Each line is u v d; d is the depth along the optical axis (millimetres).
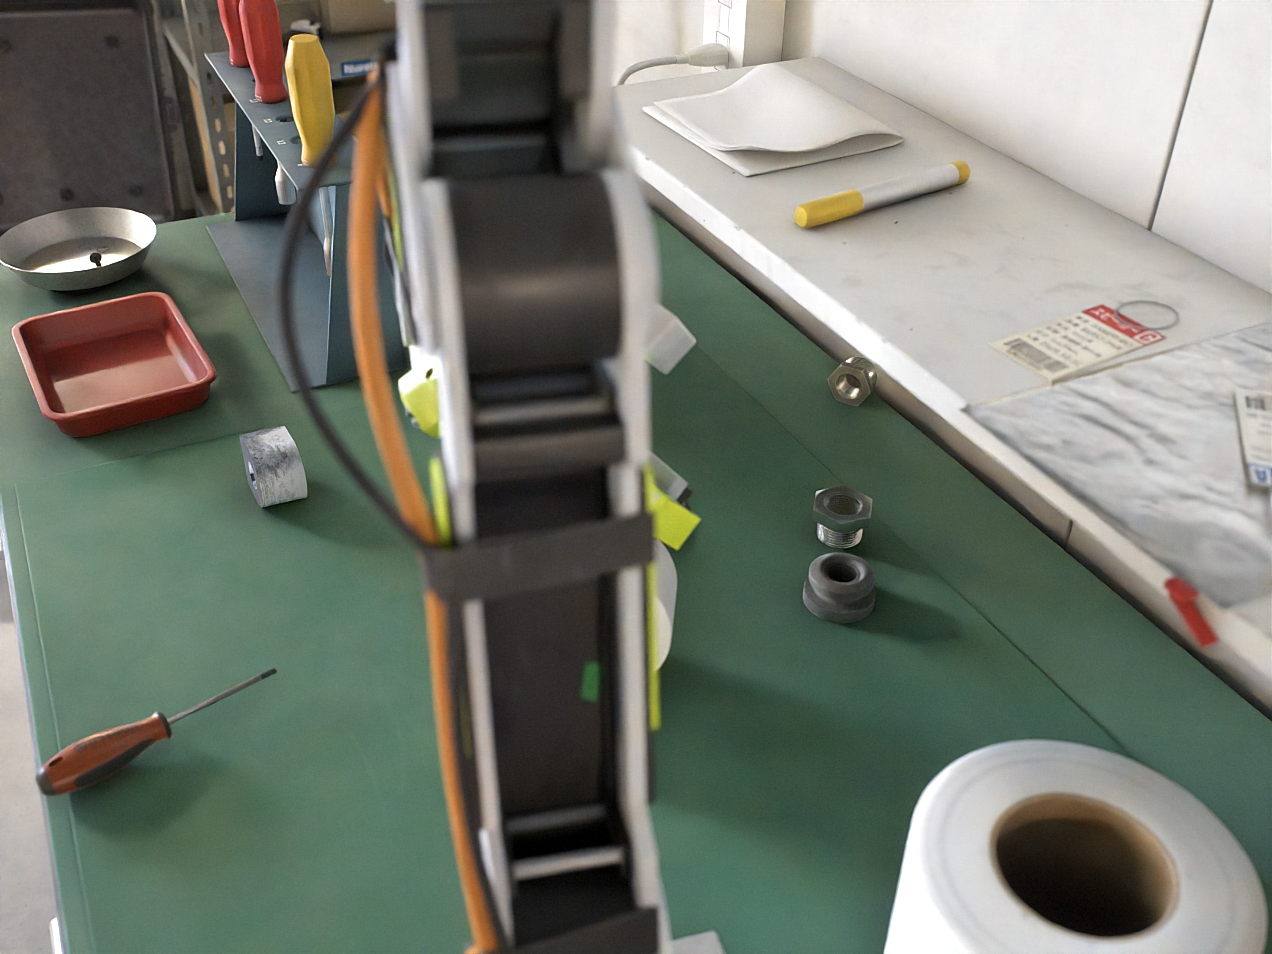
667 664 832
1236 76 736
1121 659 845
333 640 846
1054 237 811
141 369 1123
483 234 353
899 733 786
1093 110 840
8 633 2093
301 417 1069
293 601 877
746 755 770
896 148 931
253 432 965
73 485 983
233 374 1124
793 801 741
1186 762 773
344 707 797
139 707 795
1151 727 796
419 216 361
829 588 858
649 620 430
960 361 682
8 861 1728
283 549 923
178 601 876
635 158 927
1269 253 746
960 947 545
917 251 791
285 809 731
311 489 983
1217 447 617
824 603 868
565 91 379
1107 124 832
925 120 980
